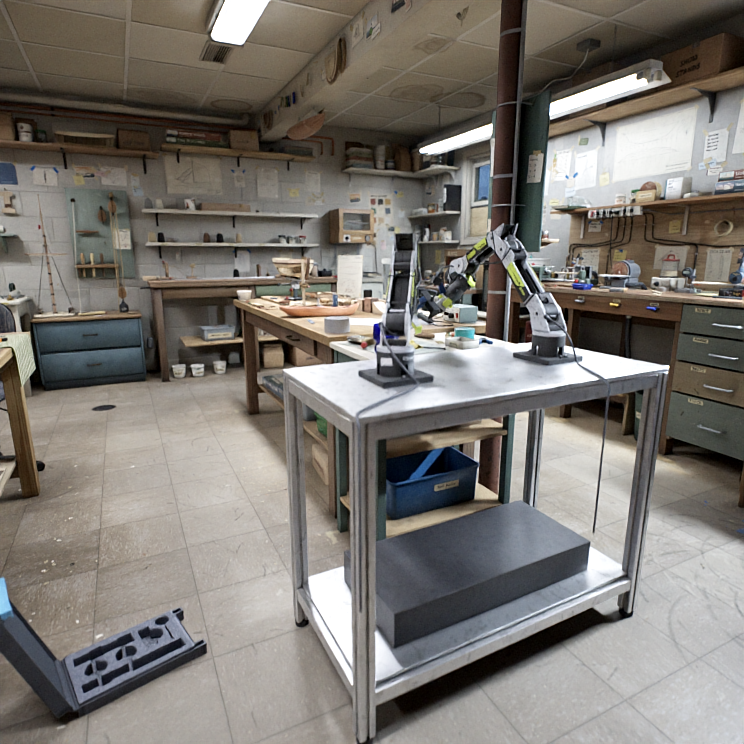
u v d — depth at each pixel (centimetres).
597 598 146.5
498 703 126.8
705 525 209.6
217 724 121.3
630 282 315.0
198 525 210.4
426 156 525.5
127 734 118.8
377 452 164.4
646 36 308.4
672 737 117.8
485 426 192.7
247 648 144.6
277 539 199.9
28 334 227.2
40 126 415.3
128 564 184.0
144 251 468.0
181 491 240.6
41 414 357.1
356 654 111.5
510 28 184.5
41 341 408.1
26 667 113.0
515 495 235.9
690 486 244.7
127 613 158.8
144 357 444.9
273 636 149.2
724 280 298.5
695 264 312.9
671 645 145.4
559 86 394.6
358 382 123.1
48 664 128.1
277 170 505.7
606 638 148.1
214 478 254.5
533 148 191.5
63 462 274.4
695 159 309.1
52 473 260.7
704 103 301.2
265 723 121.5
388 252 579.5
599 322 384.0
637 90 299.5
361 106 453.2
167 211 455.0
